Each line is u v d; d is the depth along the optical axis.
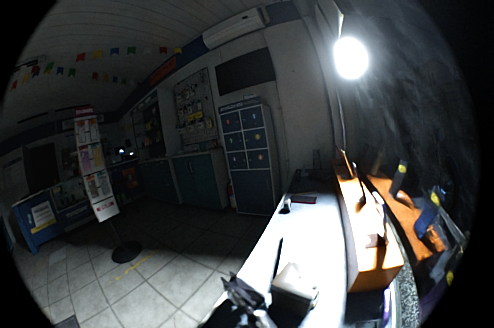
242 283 0.268
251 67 1.448
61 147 2.095
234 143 1.582
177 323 0.512
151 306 0.611
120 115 3.566
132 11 0.737
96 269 0.822
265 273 0.396
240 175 1.649
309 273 0.252
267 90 1.527
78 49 0.721
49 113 1.299
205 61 1.781
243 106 1.420
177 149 2.297
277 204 1.615
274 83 1.447
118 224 1.848
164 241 1.443
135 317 0.473
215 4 1.077
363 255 0.239
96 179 0.971
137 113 2.659
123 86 2.473
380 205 0.229
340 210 0.610
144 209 2.404
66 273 0.539
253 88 1.595
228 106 1.497
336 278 0.291
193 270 1.016
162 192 2.452
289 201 0.737
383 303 0.081
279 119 1.558
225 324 0.230
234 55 1.571
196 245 1.355
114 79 1.787
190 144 2.255
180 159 2.050
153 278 0.896
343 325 0.137
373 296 0.165
